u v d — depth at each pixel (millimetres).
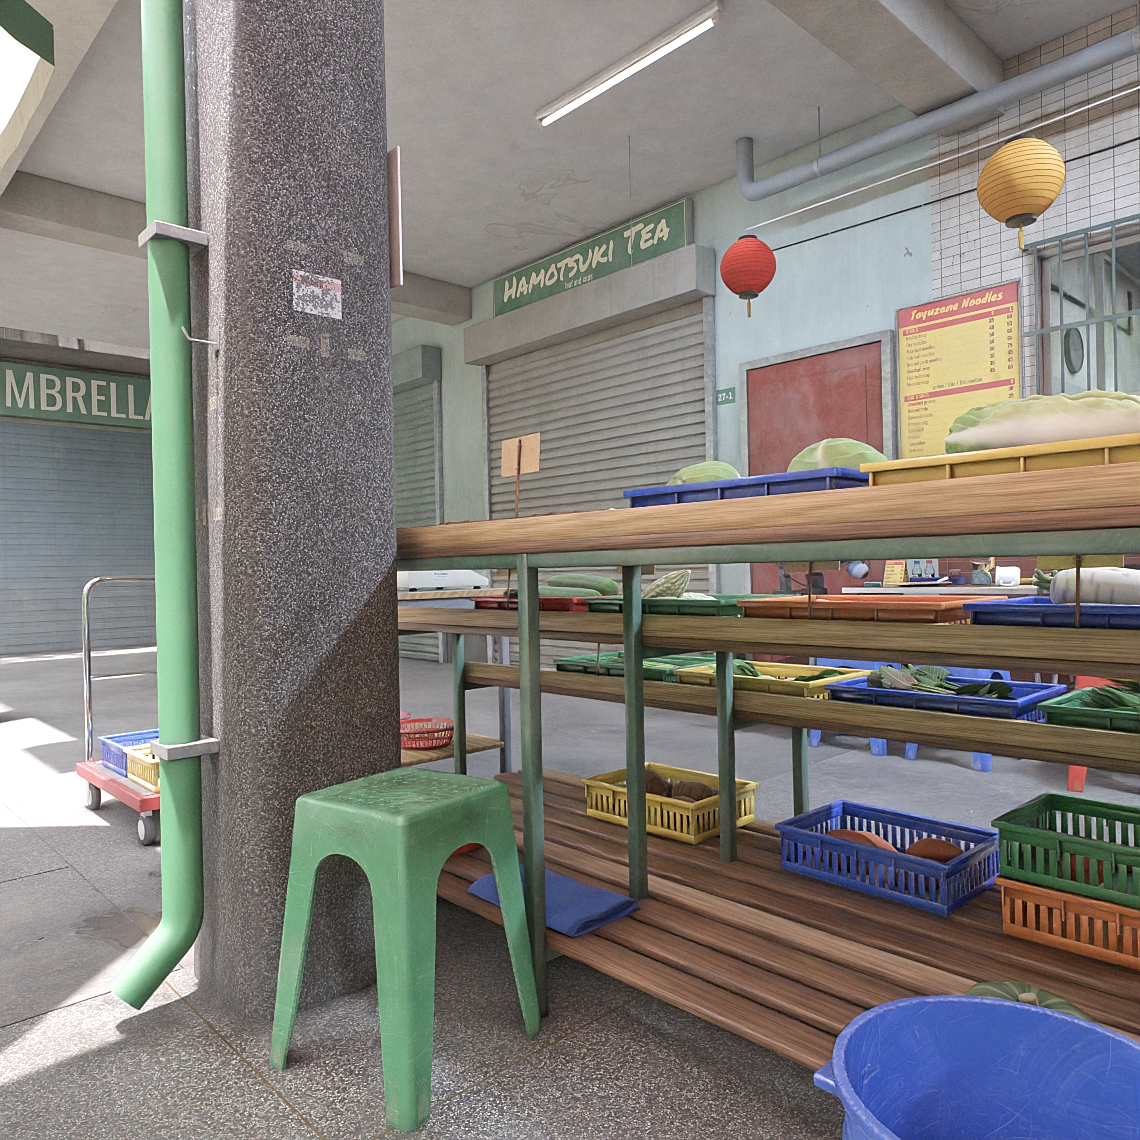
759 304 5379
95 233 5527
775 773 3451
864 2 3417
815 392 5057
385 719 1793
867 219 4847
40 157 5070
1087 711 1517
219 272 1651
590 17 3888
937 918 1682
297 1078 1439
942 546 1036
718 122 4831
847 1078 775
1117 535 902
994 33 4081
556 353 6746
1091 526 917
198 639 1764
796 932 1631
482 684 2881
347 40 1757
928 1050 906
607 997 1685
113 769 3005
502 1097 1374
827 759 3677
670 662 2576
